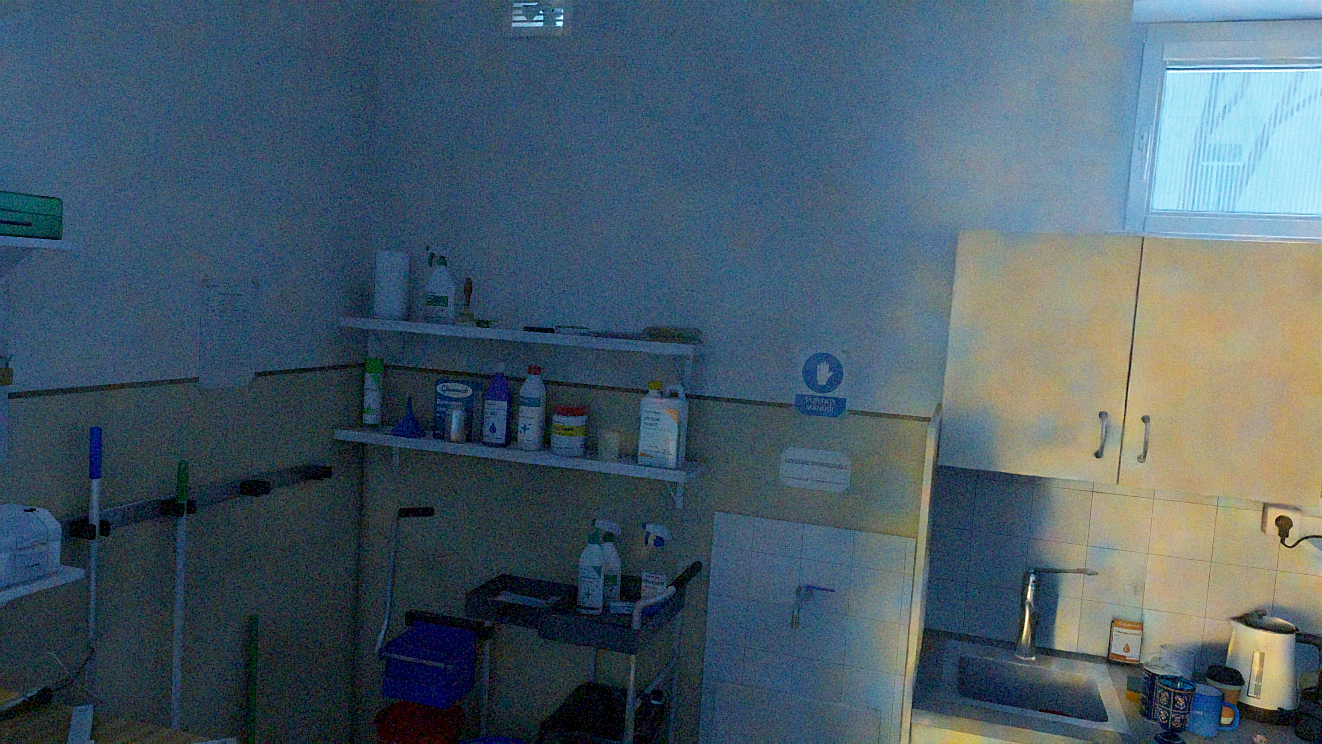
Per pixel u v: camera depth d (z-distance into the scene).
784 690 2.938
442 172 3.190
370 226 3.270
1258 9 2.564
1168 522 2.596
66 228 2.191
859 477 2.840
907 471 2.798
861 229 2.797
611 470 2.816
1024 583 2.588
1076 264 2.346
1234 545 2.552
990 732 2.191
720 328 2.939
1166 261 2.288
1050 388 2.381
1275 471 2.247
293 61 2.845
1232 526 2.551
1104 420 2.314
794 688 2.929
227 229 2.654
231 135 2.639
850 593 2.861
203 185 2.560
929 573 2.790
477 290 3.178
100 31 2.232
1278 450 2.243
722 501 2.970
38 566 1.952
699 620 3.015
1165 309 2.295
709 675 3.007
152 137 2.393
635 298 3.016
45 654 2.179
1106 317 2.334
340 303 3.151
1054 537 2.683
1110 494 2.634
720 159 2.909
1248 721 2.297
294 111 2.867
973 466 2.446
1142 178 2.688
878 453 2.820
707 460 2.976
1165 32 2.714
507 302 3.147
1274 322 2.230
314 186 2.980
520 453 2.900
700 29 2.903
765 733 2.933
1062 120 2.621
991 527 2.731
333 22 3.001
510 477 3.182
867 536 2.836
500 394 3.016
